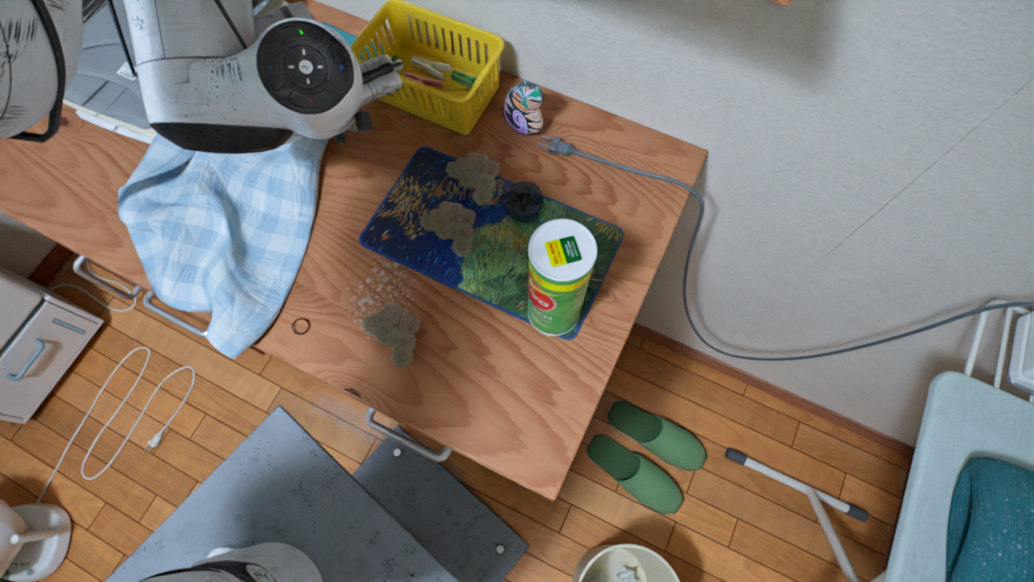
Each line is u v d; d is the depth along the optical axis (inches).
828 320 40.83
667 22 25.22
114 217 29.66
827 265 35.28
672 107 29.65
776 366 51.83
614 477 54.25
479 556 51.82
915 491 25.36
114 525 53.25
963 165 24.50
